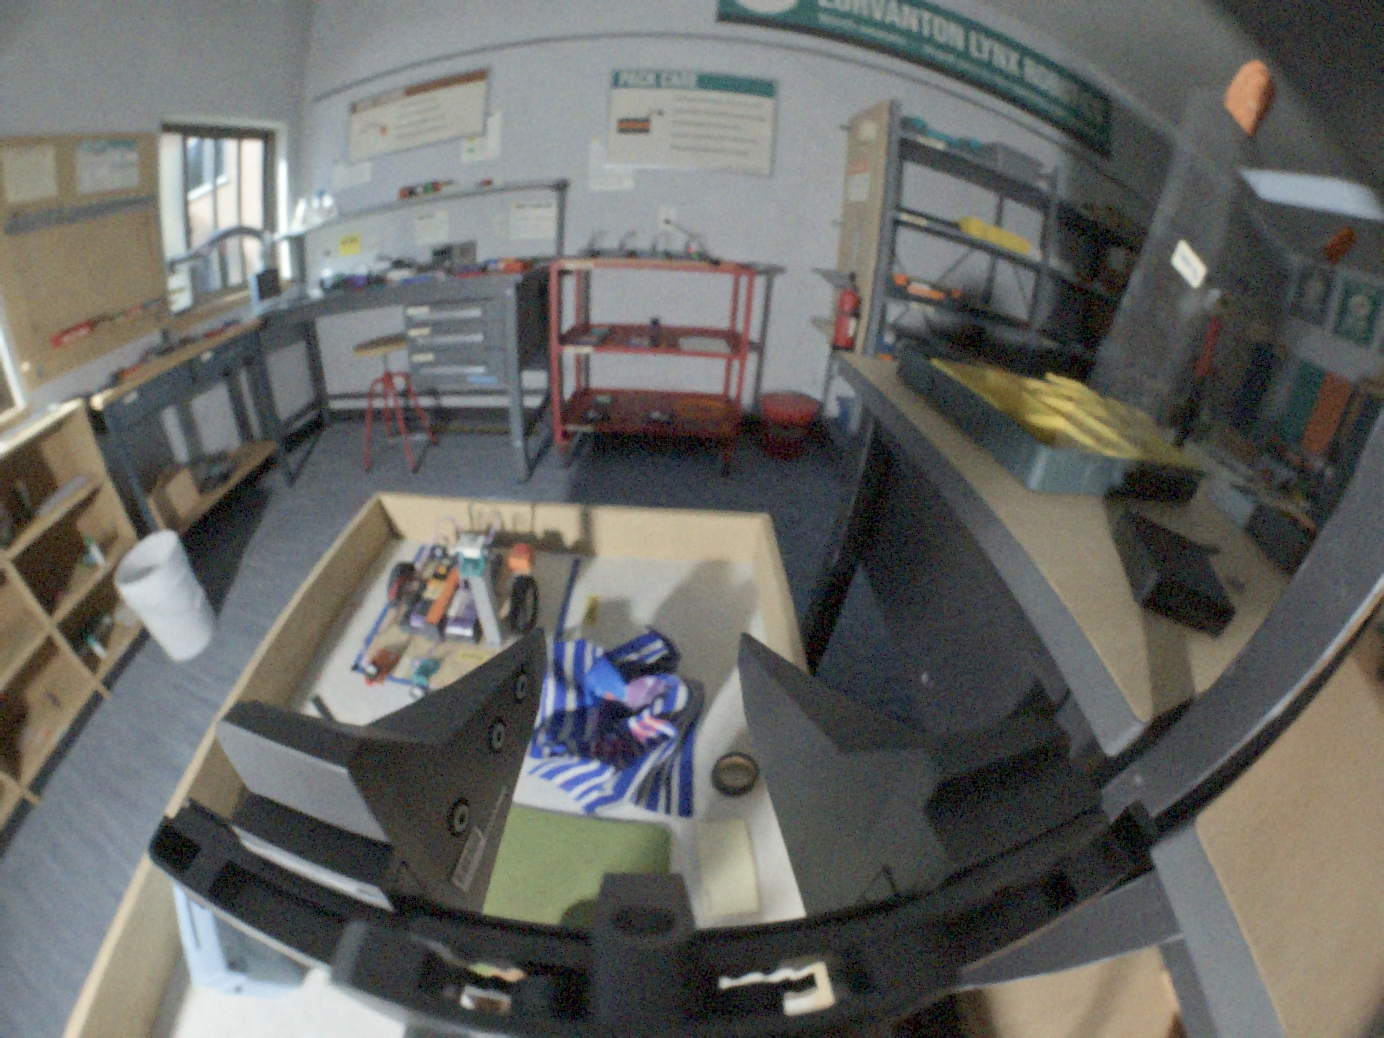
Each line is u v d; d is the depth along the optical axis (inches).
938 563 21.04
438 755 2.31
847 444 82.46
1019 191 63.65
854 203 70.77
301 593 21.32
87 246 20.72
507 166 72.27
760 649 4.30
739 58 60.94
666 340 82.02
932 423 18.23
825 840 2.57
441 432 95.31
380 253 75.23
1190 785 3.56
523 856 14.85
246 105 40.38
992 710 14.74
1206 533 11.85
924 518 22.84
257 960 5.39
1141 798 4.61
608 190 76.26
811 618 34.64
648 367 95.41
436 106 62.81
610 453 90.76
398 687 21.49
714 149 71.74
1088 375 87.39
